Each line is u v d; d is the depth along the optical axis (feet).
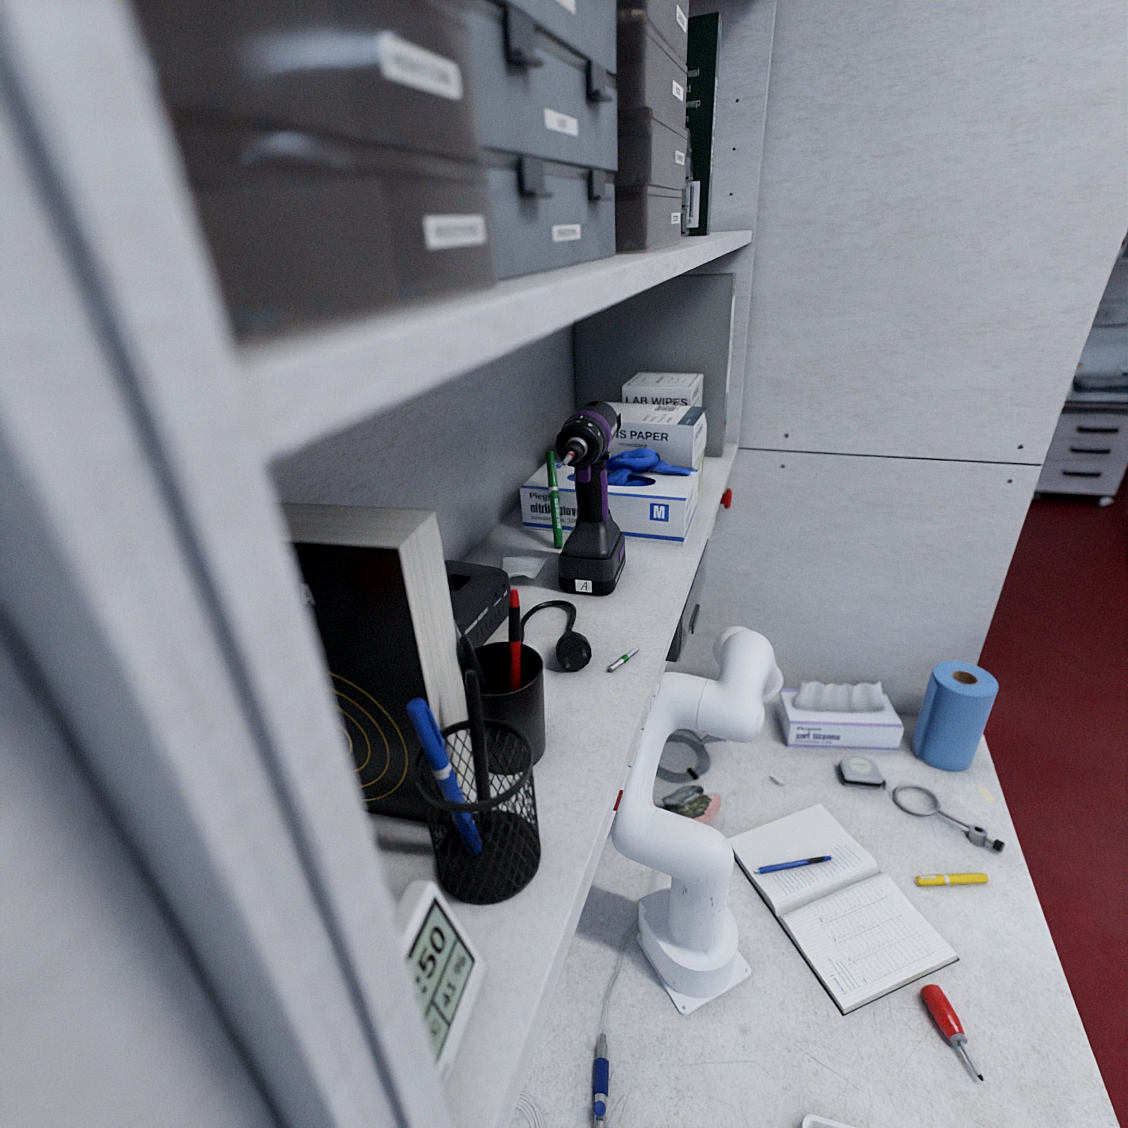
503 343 0.768
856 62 3.110
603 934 3.336
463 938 1.199
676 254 1.664
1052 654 9.721
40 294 0.305
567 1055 2.865
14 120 0.293
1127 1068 5.187
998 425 3.602
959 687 3.918
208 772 0.430
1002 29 2.904
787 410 3.964
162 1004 0.525
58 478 0.321
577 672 2.096
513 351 3.111
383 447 2.212
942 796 3.992
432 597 1.368
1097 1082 2.718
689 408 3.312
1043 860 6.737
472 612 2.143
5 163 0.289
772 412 4.002
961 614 4.175
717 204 3.524
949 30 2.959
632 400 3.499
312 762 0.505
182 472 0.368
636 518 2.873
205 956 0.544
